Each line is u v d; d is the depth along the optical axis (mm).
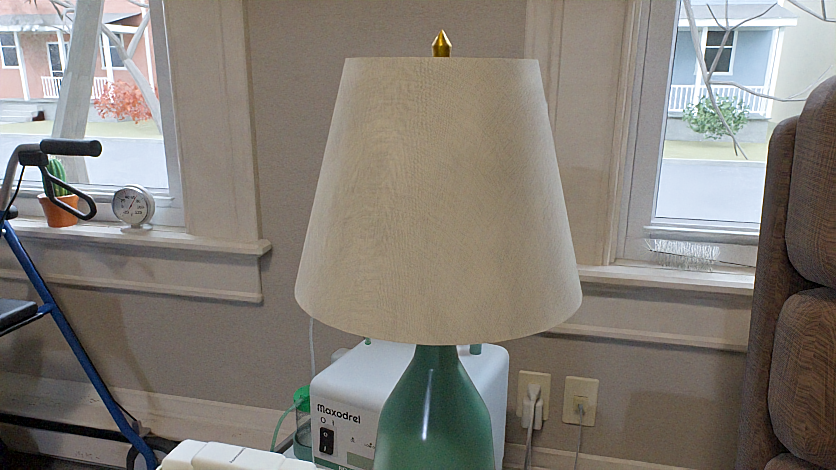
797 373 581
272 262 1373
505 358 1044
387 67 392
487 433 514
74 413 1563
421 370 503
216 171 1325
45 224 1463
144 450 1421
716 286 1105
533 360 1291
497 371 1005
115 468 1632
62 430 1601
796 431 581
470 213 386
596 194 1152
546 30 1084
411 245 387
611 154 1130
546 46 1092
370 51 1194
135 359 1540
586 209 1165
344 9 1184
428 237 385
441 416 492
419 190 385
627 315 1201
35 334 1595
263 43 1240
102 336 1545
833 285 557
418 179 385
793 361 587
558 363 1280
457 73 382
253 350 1450
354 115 409
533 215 406
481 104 386
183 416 1525
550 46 1096
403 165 387
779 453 655
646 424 1272
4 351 1637
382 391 909
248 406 1496
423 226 385
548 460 1332
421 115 384
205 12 1233
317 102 1247
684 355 1214
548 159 425
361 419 912
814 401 566
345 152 414
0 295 1586
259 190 1331
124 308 1504
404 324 389
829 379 558
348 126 413
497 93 390
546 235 415
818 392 563
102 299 1513
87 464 1647
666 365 1228
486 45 1141
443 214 384
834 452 563
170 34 1267
